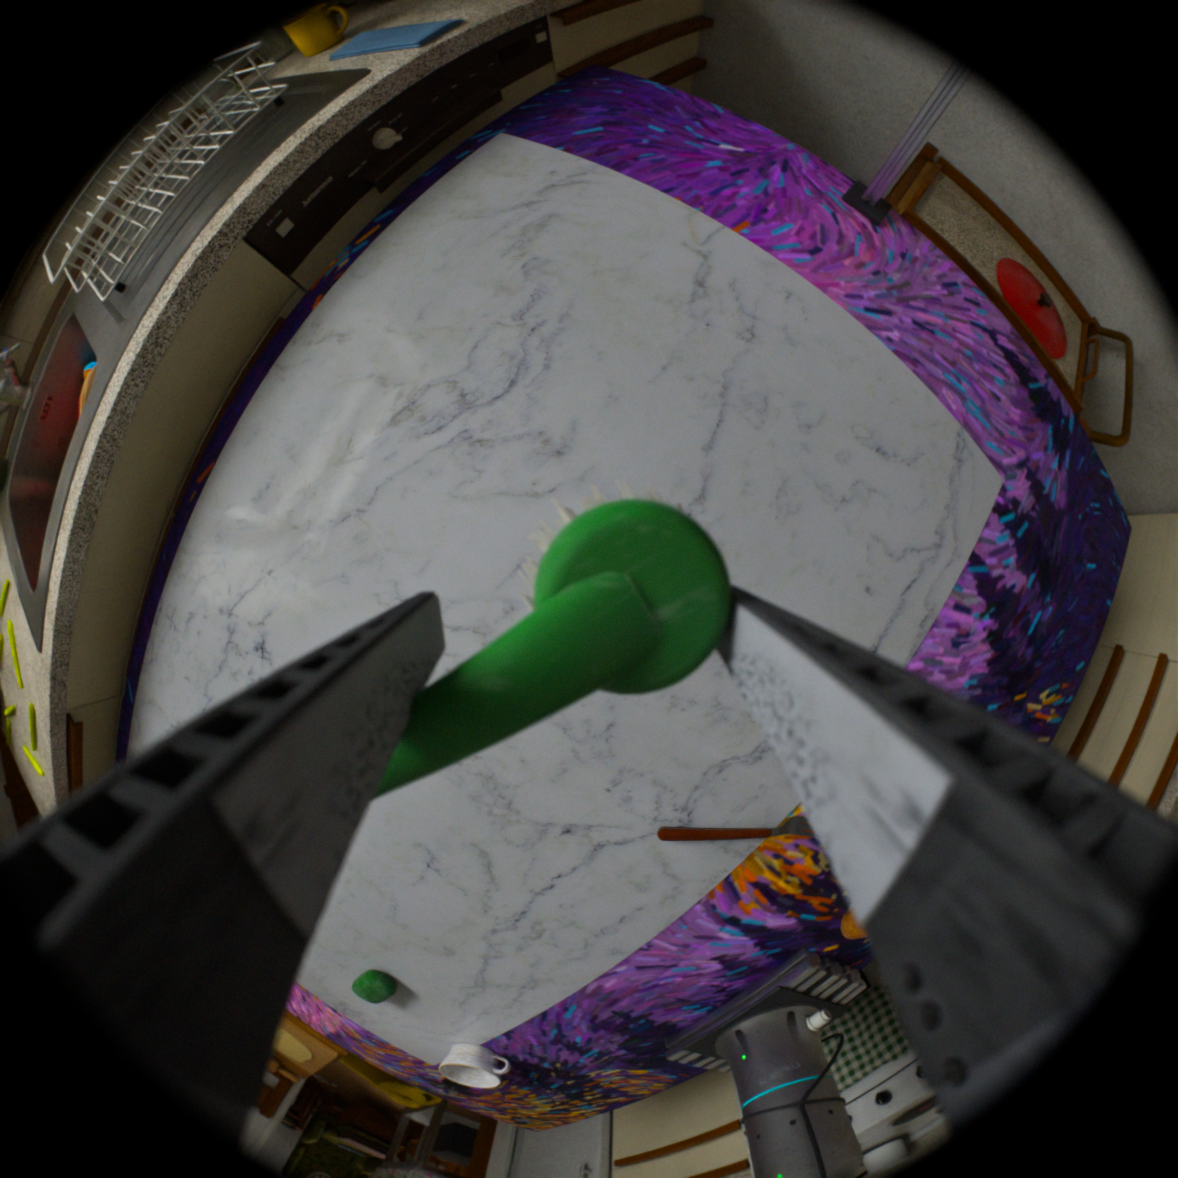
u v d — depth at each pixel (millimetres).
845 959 412
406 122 327
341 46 220
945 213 417
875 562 377
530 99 351
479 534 396
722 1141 520
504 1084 466
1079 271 336
